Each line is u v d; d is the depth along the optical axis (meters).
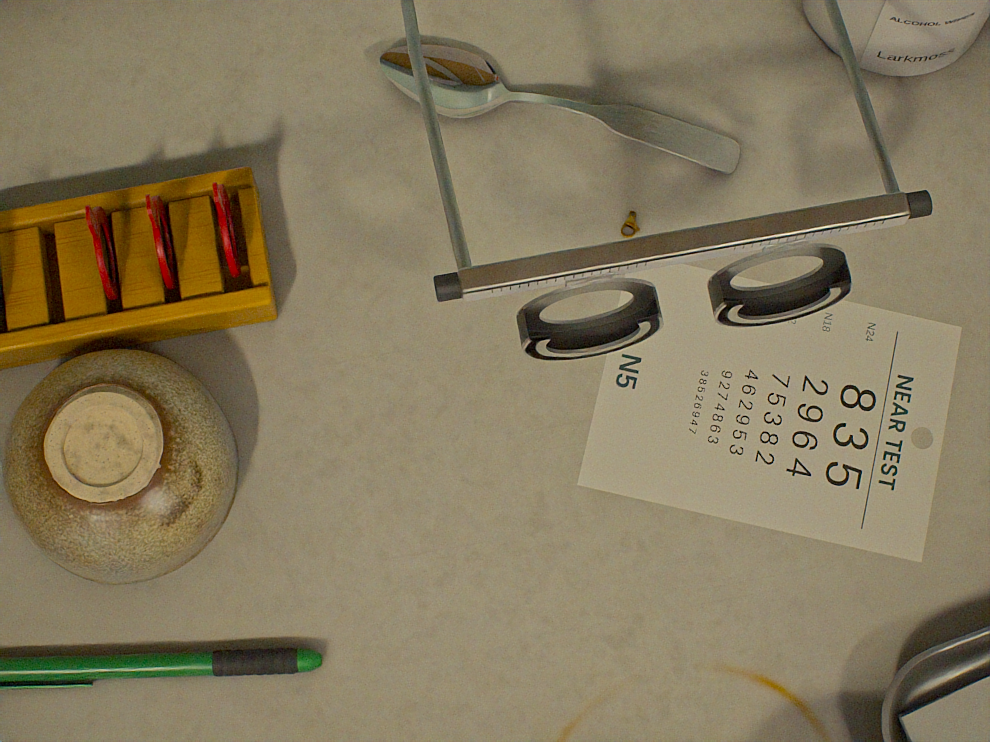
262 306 0.727
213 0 0.789
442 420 0.735
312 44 0.782
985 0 0.721
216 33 0.784
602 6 0.788
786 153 0.768
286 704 0.703
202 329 0.741
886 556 0.719
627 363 0.740
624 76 0.778
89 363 0.702
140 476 0.678
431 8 0.787
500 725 0.701
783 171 0.766
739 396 0.736
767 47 0.782
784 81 0.778
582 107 0.760
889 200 0.604
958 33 0.743
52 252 0.749
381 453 0.731
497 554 0.720
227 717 0.701
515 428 0.734
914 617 0.712
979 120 0.773
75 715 0.701
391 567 0.718
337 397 0.738
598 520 0.724
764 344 0.743
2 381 0.740
